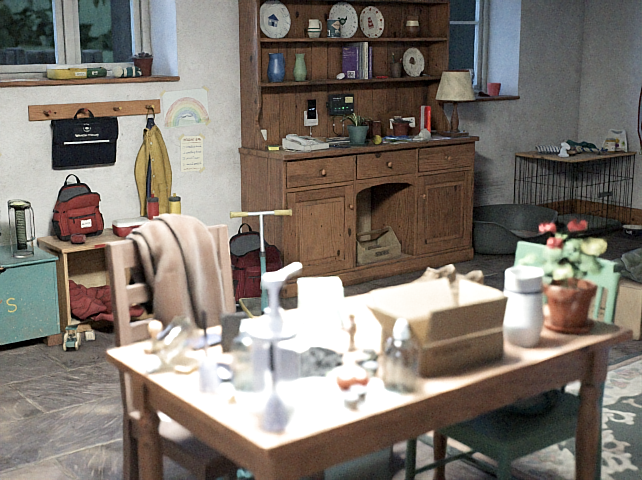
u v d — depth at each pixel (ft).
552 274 7.857
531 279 7.592
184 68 17.747
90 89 16.667
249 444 6.041
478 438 8.558
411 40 20.221
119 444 11.684
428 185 20.107
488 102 23.055
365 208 21.009
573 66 24.836
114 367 14.417
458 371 7.208
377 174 19.101
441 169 20.267
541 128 24.460
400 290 7.693
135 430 8.859
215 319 9.255
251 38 17.940
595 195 25.257
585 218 24.856
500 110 23.372
